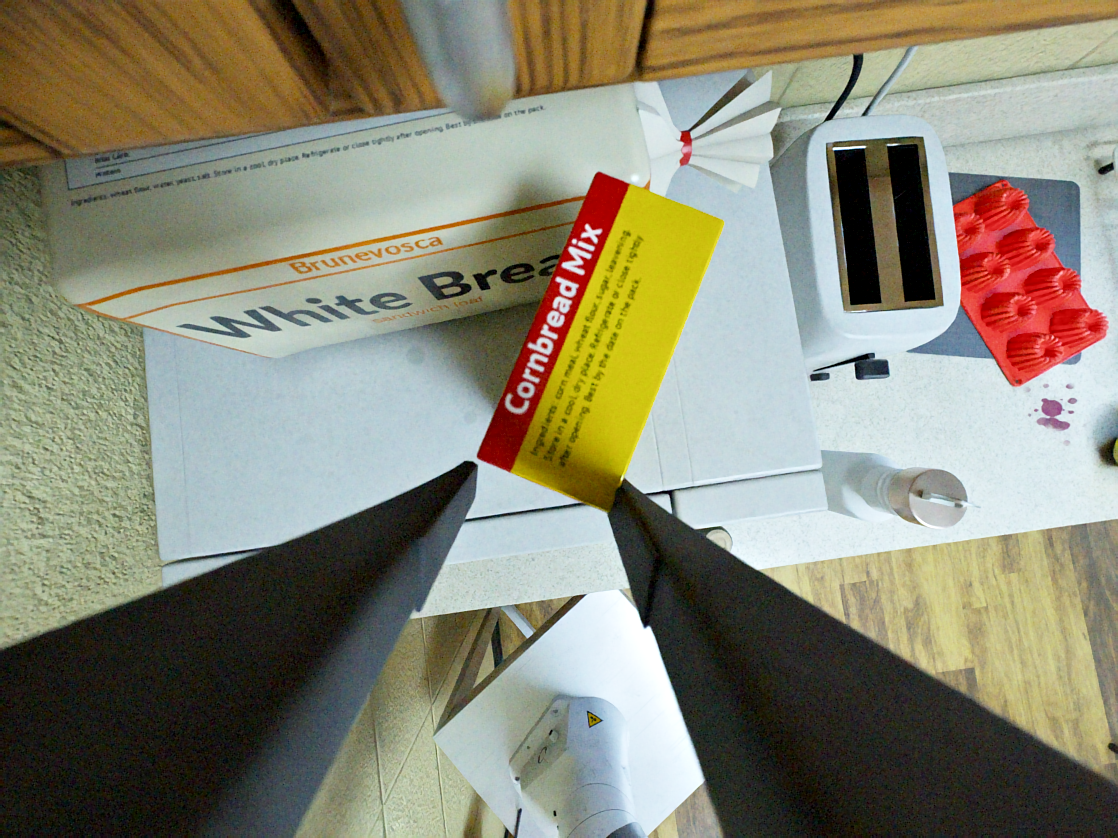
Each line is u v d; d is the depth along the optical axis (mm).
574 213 159
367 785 521
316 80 64
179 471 257
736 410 258
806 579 1370
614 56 65
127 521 284
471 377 260
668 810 624
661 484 256
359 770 508
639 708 634
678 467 256
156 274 148
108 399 283
